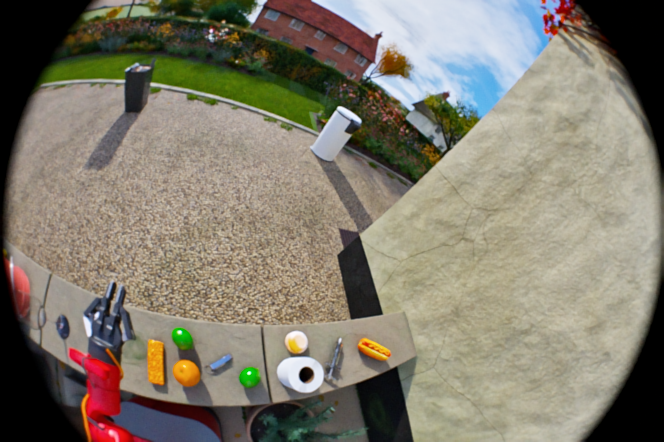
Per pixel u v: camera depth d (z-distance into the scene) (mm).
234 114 1954
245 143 1718
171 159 1081
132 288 538
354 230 1829
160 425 180
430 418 506
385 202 2659
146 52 1668
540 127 391
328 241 1542
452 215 769
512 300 457
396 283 965
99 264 439
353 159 3027
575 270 257
